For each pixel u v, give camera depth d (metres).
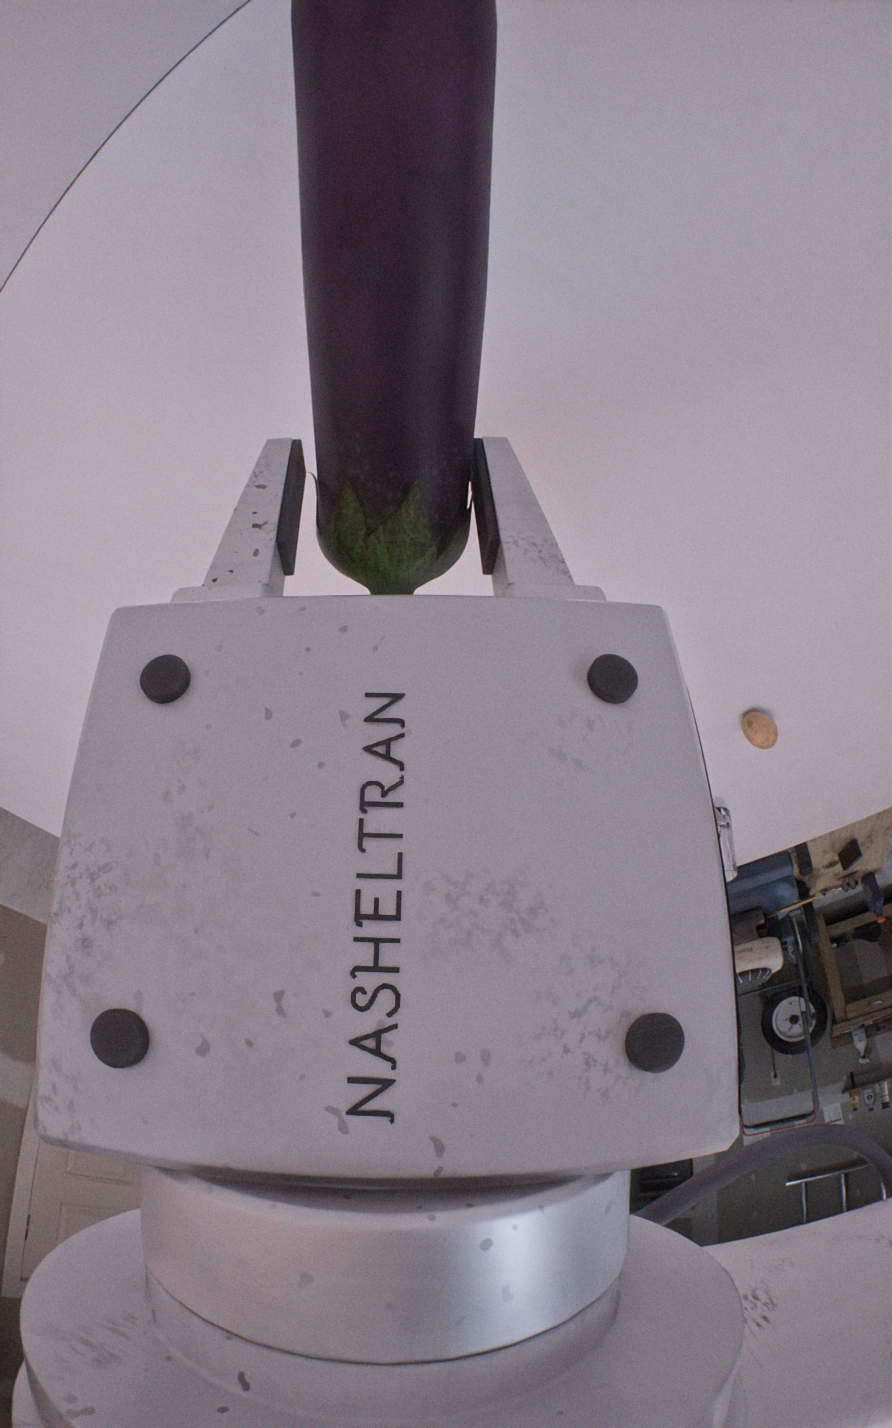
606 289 0.297
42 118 0.145
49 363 0.349
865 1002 2.847
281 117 0.213
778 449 0.367
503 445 0.109
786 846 0.889
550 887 0.055
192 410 0.393
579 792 0.059
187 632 0.069
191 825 0.059
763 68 0.126
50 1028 0.051
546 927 0.054
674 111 0.177
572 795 0.059
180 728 0.064
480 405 0.383
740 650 0.551
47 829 0.970
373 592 0.119
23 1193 1.395
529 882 0.056
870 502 0.381
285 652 0.067
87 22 0.092
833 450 0.353
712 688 0.601
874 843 1.797
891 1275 0.081
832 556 0.437
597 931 0.053
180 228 0.275
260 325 0.339
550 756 0.061
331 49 0.056
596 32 0.141
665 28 0.125
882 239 0.196
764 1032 3.389
